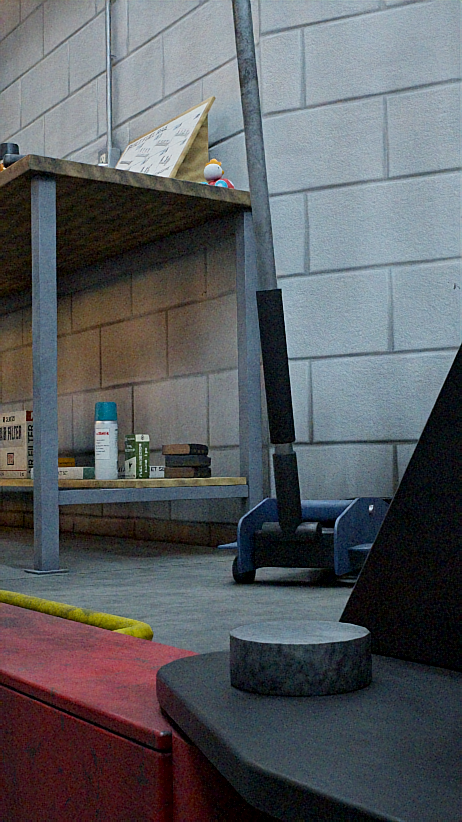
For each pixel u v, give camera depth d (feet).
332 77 7.950
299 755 0.902
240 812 1.070
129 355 10.094
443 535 1.269
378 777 0.835
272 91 8.167
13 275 10.751
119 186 7.412
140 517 9.869
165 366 9.529
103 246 9.420
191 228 8.740
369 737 0.956
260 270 5.517
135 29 10.112
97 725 1.307
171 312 9.456
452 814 0.744
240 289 8.100
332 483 7.804
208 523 8.905
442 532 1.271
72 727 1.355
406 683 1.186
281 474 5.643
